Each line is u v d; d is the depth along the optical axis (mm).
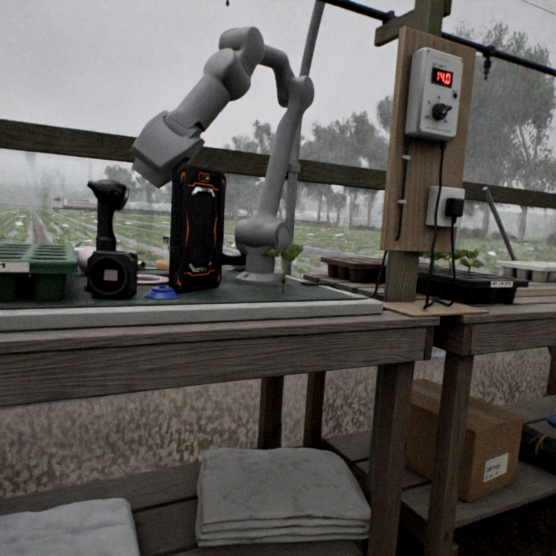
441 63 935
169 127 828
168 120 828
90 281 732
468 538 1487
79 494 1184
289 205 1536
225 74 840
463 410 1045
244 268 1255
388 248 994
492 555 1415
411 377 957
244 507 1048
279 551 1025
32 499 1152
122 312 690
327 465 1236
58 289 702
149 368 682
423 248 1039
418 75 929
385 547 991
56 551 921
